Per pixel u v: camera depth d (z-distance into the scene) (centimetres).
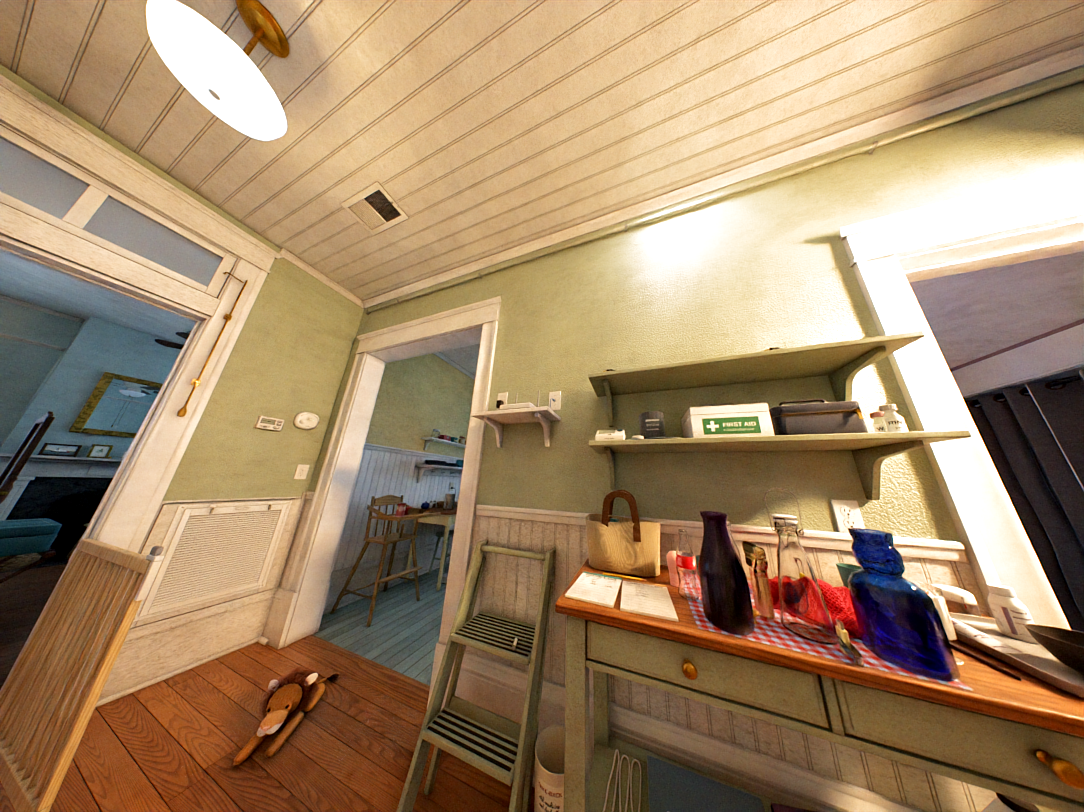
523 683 96.3
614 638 55.0
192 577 133.0
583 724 52.6
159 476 125.8
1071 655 39.5
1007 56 89.4
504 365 147.7
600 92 100.8
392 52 93.0
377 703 113.8
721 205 125.1
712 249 120.2
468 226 155.9
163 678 122.4
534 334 146.0
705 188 129.4
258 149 122.2
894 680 38.5
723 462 94.2
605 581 71.3
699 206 129.6
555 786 68.5
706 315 112.2
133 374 325.1
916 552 70.5
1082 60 87.8
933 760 37.2
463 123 110.9
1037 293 142.0
